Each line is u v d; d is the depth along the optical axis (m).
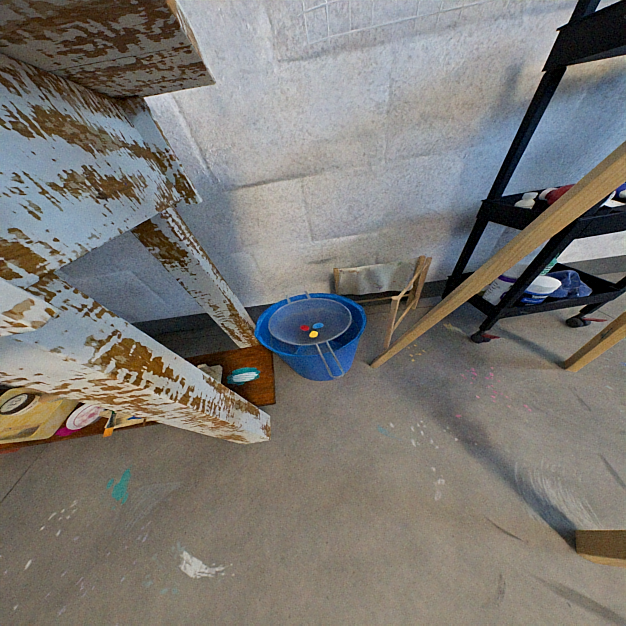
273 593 0.363
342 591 0.354
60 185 0.182
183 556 0.413
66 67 0.205
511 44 0.377
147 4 0.148
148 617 0.362
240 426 0.414
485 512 0.402
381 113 0.439
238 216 0.585
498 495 0.417
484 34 0.367
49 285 0.171
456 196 0.584
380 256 0.726
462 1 0.340
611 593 0.318
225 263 0.705
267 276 0.763
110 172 0.245
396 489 0.445
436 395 0.588
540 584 0.333
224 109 0.418
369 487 0.454
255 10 0.332
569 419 0.499
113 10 0.147
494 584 0.339
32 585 0.411
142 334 0.248
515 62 0.395
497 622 0.313
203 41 0.351
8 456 0.626
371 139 0.470
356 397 0.616
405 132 0.466
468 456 0.472
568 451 0.454
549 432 0.485
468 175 0.543
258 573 0.383
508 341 0.692
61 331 0.169
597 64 0.405
